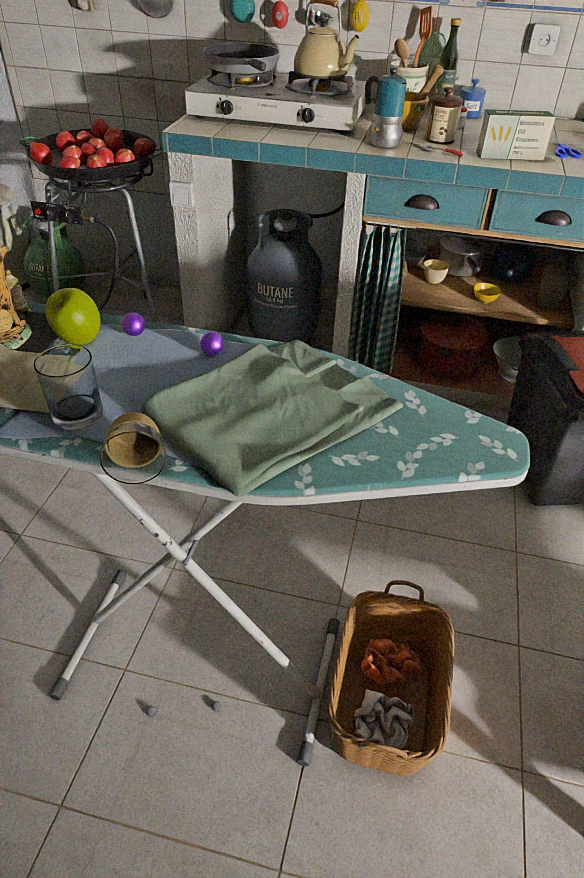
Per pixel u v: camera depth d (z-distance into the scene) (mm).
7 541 1939
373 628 1675
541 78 2231
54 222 2810
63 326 1095
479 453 967
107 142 2400
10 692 1586
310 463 940
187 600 1801
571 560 1946
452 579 1881
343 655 1483
